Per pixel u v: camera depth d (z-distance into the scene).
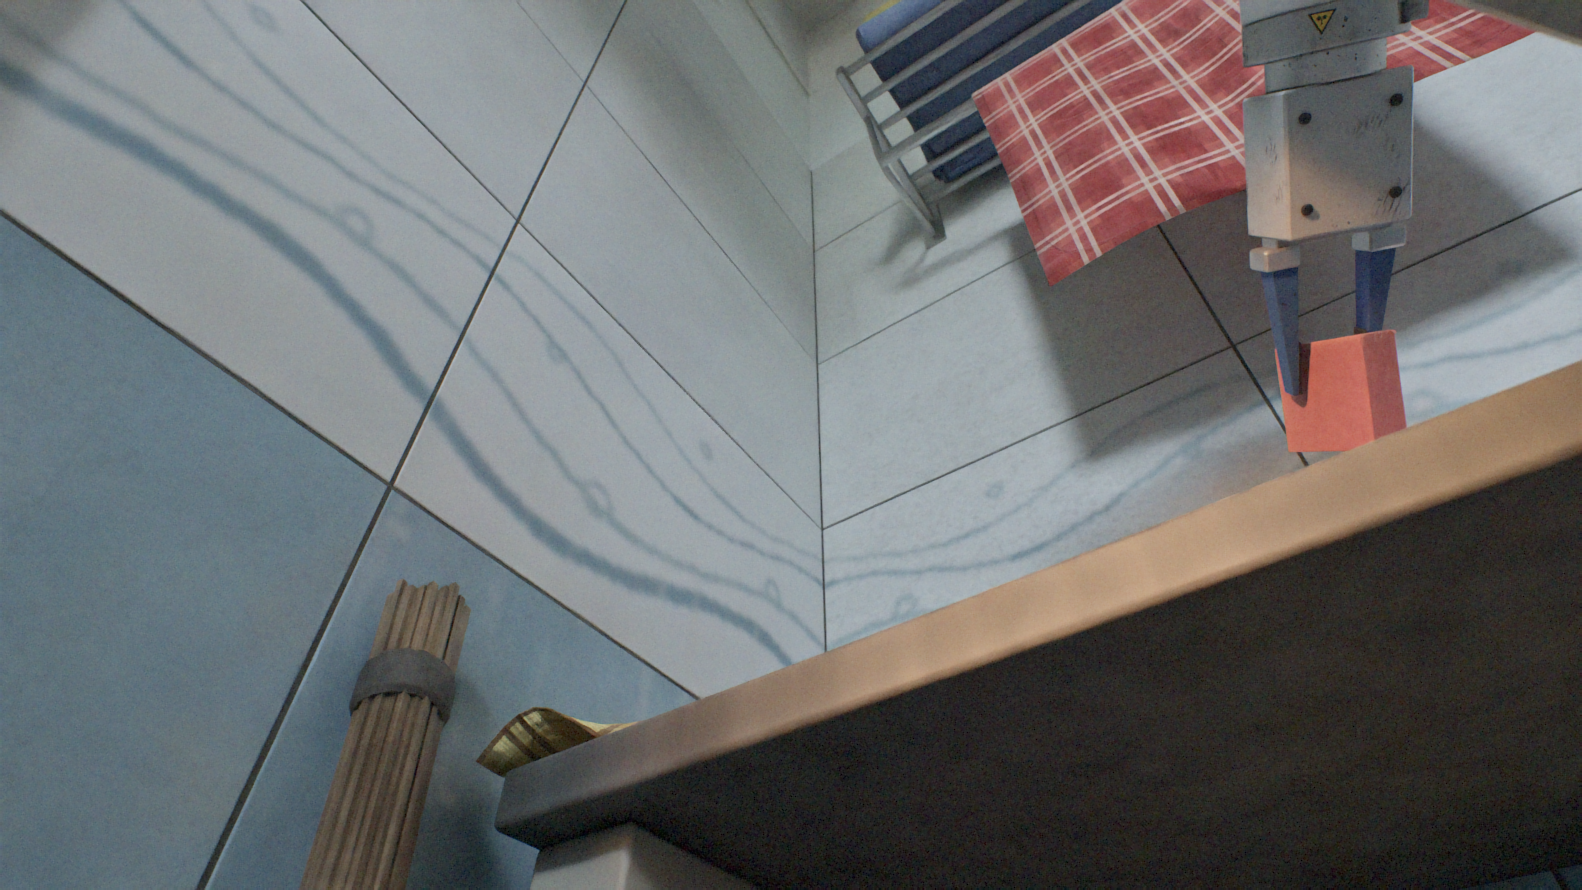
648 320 0.799
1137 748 0.334
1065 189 0.776
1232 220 0.874
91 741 0.303
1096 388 0.839
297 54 0.540
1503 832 0.401
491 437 0.550
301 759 0.364
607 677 0.551
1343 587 0.263
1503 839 0.407
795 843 0.395
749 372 0.952
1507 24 0.594
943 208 1.224
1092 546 0.730
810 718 0.318
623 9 1.086
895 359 1.063
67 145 0.385
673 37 1.213
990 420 0.898
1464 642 0.286
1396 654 0.290
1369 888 0.450
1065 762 0.342
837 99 1.747
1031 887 0.439
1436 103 0.812
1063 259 0.722
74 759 0.297
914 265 1.174
